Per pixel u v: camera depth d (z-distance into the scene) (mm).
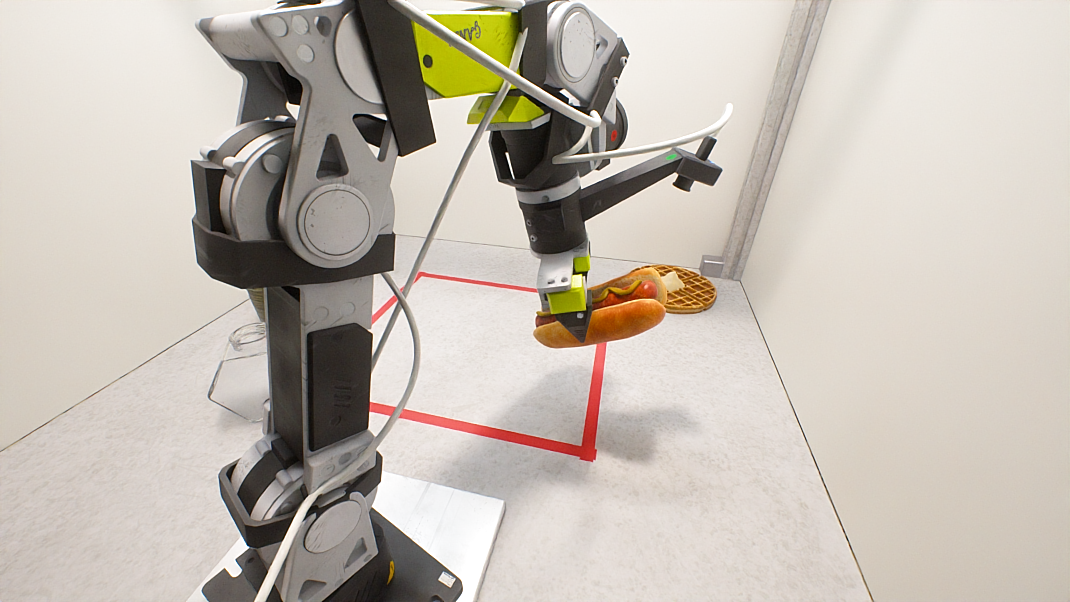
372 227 209
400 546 373
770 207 751
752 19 681
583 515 423
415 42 200
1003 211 289
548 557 387
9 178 457
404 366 619
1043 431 243
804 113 658
